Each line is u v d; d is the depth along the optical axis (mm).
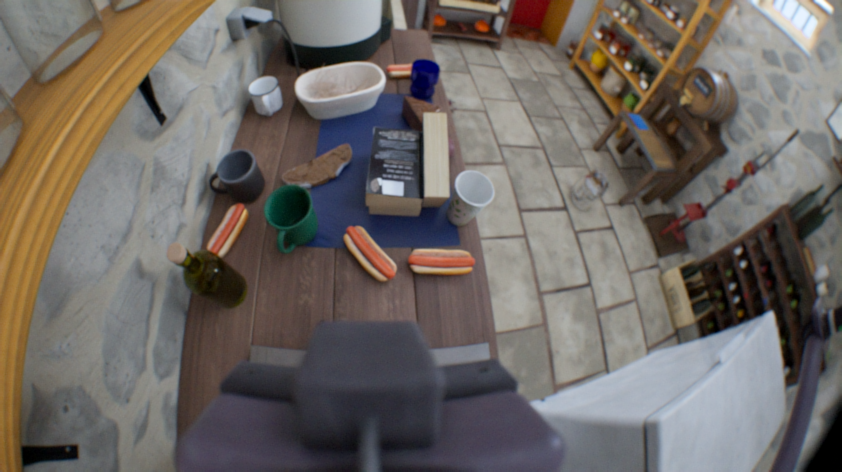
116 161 306
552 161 1878
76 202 227
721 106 953
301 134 741
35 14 125
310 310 491
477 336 472
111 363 234
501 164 1841
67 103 105
